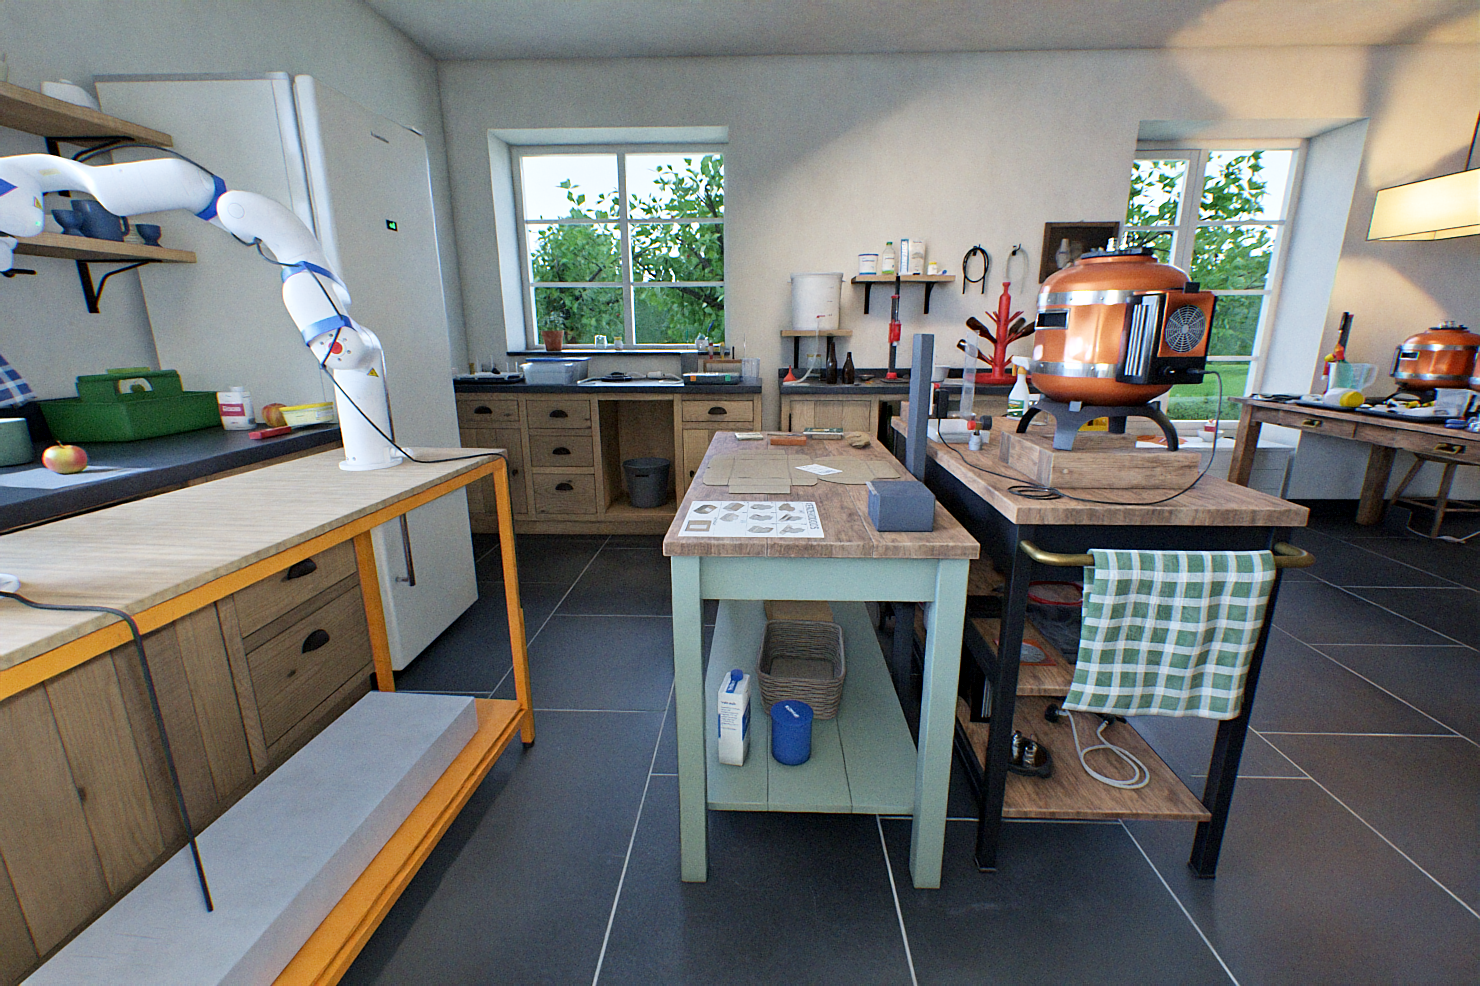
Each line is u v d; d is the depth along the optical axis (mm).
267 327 1884
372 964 1220
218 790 1482
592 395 3494
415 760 1415
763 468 1780
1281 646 2420
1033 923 1300
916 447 1726
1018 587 1246
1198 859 1403
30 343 1613
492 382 3570
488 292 3888
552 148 3983
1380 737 1884
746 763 1536
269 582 1630
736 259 3790
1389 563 3261
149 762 1315
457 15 3057
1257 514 1180
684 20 3112
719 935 1276
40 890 1119
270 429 1676
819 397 3410
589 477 3612
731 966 1214
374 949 1249
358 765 1399
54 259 1666
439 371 2393
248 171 1776
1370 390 3855
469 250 3829
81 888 1186
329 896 1156
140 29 1891
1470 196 2829
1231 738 1313
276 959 1040
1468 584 2995
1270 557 1116
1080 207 3655
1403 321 3750
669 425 4028
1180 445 3982
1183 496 1258
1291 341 4007
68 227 1501
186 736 1399
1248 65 3449
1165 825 1554
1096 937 1270
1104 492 1290
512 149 3992
